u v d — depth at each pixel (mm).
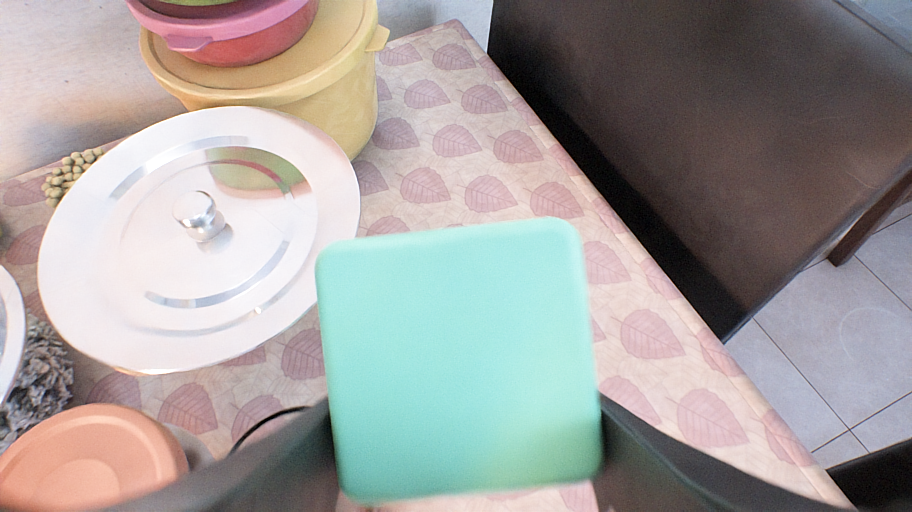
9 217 500
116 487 272
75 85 545
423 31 602
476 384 121
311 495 116
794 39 342
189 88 382
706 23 387
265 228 325
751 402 388
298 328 432
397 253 121
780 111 362
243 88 383
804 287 1248
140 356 284
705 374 399
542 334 120
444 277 120
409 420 121
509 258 120
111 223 336
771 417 382
